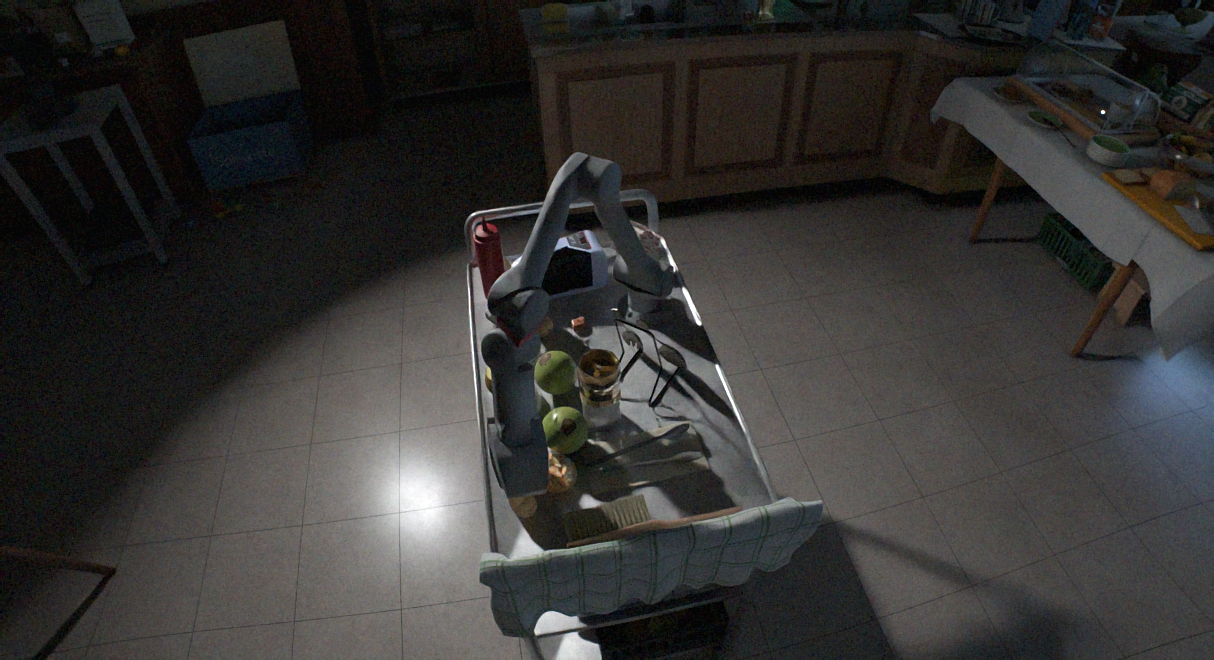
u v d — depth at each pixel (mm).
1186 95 2109
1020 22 2751
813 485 1995
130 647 1589
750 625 1670
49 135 2347
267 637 1634
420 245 2978
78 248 3101
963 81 2546
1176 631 1546
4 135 2341
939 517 1877
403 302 2688
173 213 3207
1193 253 1650
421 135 3800
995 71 2602
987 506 1889
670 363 1259
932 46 2634
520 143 3668
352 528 1910
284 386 2348
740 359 2407
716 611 1471
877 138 3001
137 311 2692
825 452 2086
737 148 2887
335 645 1629
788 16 2669
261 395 2315
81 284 2860
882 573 1756
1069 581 1675
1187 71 2783
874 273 2754
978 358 2364
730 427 1142
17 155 2911
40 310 2718
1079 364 2313
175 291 2791
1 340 2563
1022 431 2095
